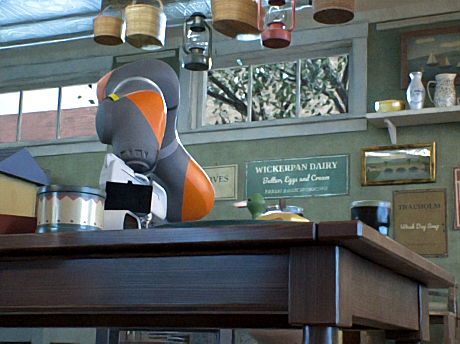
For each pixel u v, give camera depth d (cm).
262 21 466.1
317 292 135.4
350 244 136.0
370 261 155.1
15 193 174.0
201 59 470.1
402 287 176.3
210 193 268.6
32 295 156.5
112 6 514.9
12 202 173.0
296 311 136.1
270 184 636.0
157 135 204.2
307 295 135.9
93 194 157.8
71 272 154.3
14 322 228.9
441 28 603.0
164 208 204.7
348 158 616.6
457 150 588.6
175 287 145.8
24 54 742.3
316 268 136.2
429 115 577.3
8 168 170.1
